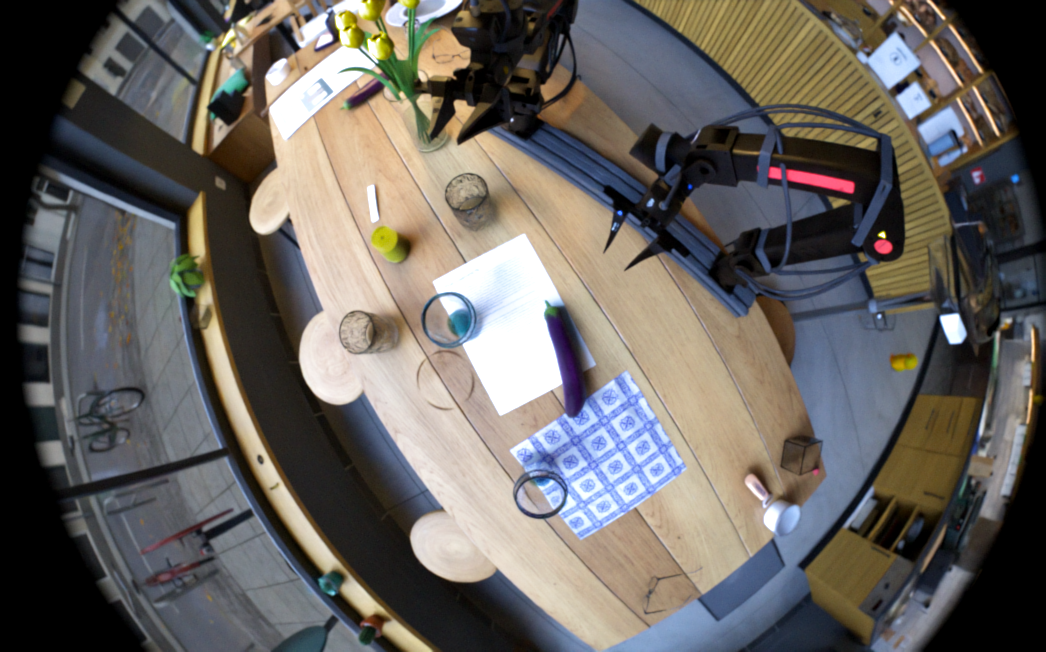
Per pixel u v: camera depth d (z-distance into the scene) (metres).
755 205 1.421
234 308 0.980
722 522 0.529
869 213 0.177
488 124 0.328
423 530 0.794
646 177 0.624
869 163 0.158
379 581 0.820
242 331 0.979
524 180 0.621
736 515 0.531
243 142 1.152
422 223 0.609
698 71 1.550
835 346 1.324
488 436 0.559
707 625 1.093
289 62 0.703
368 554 0.894
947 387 0.845
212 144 1.003
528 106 0.312
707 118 1.490
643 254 0.454
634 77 1.520
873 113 0.700
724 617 1.097
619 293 0.593
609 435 0.559
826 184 0.213
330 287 0.592
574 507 0.540
